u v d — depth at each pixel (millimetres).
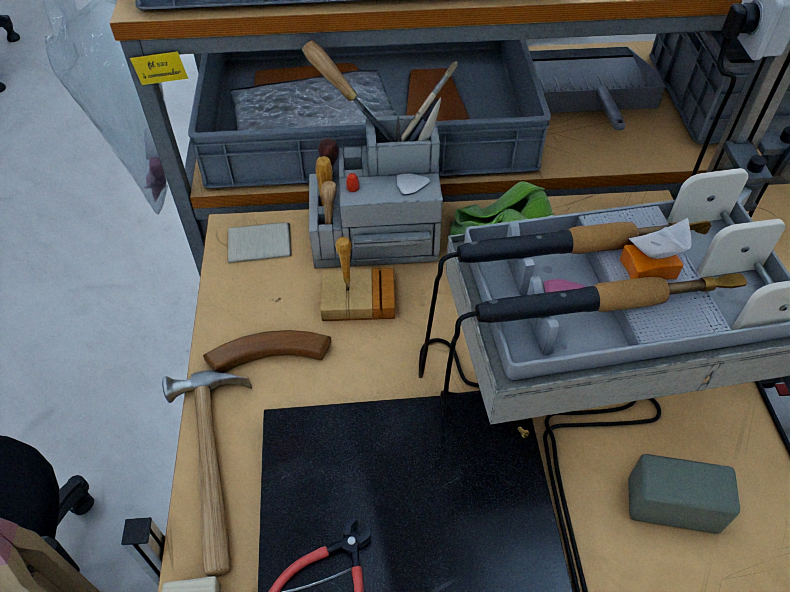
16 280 2112
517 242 776
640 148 1305
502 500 850
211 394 980
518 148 1222
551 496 884
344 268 1018
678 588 814
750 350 749
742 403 966
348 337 1039
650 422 946
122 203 2318
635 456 918
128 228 2246
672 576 823
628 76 1440
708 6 1012
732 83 968
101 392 1866
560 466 910
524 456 886
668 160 1283
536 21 1011
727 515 807
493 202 1217
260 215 1200
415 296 1087
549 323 713
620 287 734
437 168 1058
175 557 839
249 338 1012
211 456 900
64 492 1564
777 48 907
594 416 955
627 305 738
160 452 1757
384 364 1009
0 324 2009
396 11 985
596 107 1370
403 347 1028
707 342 741
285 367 1007
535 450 891
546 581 791
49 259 2164
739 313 783
